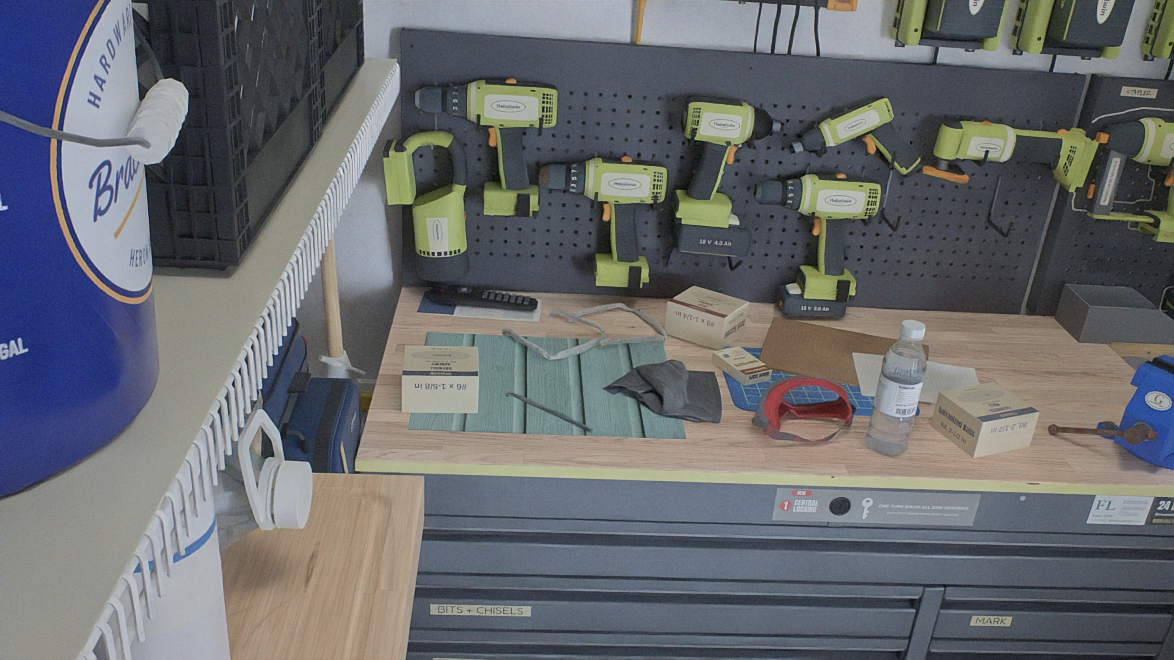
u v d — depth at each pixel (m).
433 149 1.861
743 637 1.649
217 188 0.716
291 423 1.333
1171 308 2.062
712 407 1.650
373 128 1.181
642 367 1.711
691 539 1.582
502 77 1.811
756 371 1.725
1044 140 1.842
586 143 1.872
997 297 2.058
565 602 1.599
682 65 1.819
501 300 1.907
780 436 1.549
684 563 1.576
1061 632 1.682
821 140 1.844
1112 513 1.574
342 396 1.402
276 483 0.822
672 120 1.862
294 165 0.931
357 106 1.181
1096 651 1.705
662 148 1.884
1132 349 1.979
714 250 1.890
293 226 0.844
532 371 1.713
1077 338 1.983
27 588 0.451
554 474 1.480
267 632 0.814
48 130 0.423
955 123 1.830
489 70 1.804
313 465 1.296
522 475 1.478
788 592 1.613
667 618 1.623
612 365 1.752
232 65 0.706
